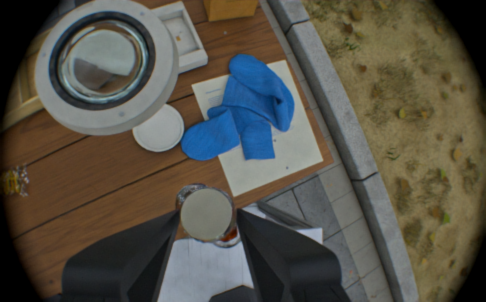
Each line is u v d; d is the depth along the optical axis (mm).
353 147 1288
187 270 511
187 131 445
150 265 101
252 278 109
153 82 185
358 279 1385
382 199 1314
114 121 177
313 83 1330
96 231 405
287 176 492
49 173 391
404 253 1335
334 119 1297
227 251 533
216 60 473
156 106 191
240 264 538
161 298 494
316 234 583
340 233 1372
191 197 112
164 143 438
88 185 407
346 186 1395
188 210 110
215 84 469
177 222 131
